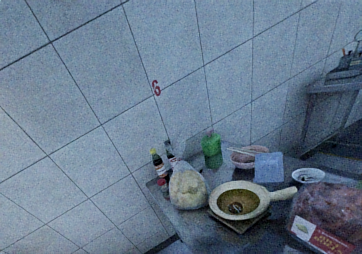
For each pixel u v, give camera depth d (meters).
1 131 0.613
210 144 0.832
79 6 0.518
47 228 0.909
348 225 0.287
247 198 0.537
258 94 0.938
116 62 0.627
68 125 0.681
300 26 0.813
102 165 0.828
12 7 0.473
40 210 0.837
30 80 0.568
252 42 0.772
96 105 0.679
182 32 0.652
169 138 0.883
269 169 0.523
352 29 0.932
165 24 0.619
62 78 0.596
